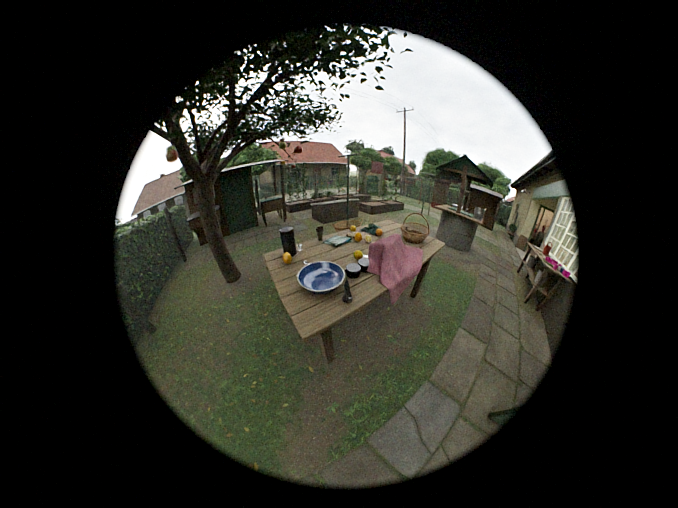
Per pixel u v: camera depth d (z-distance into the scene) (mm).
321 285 771
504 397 370
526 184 2693
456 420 411
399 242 954
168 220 1499
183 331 872
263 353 995
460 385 650
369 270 854
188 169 726
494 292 1533
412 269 897
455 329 1173
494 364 674
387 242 849
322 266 853
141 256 844
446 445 275
